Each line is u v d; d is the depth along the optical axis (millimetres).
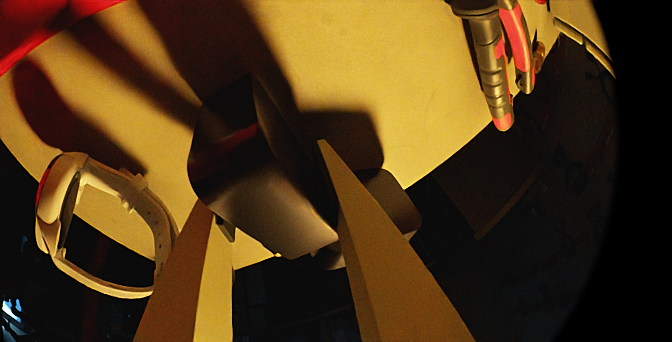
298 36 74
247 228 55
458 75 97
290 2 66
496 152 559
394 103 100
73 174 56
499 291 744
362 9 71
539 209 414
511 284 560
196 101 82
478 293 884
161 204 92
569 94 174
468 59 91
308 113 95
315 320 1164
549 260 260
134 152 89
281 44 75
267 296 1406
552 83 243
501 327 486
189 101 81
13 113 53
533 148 429
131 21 57
